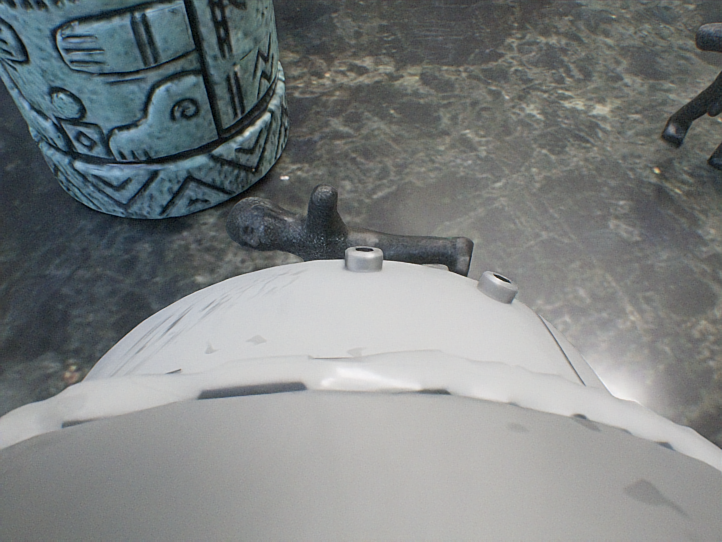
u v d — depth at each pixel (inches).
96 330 6.30
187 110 6.16
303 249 6.01
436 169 7.83
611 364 6.04
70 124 6.23
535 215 7.32
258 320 2.38
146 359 2.37
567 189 7.60
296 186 7.64
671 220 7.26
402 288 2.64
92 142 6.39
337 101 8.73
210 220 7.27
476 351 2.19
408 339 2.19
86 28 5.21
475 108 8.63
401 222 7.25
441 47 9.61
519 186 7.63
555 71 9.20
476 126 8.37
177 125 6.22
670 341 6.21
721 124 8.41
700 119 8.47
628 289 6.62
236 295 2.69
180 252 6.96
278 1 10.52
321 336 2.19
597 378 2.64
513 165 7.88
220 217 7.30
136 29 5.33
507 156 7.99
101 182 6.71
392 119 8.47
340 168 7.84
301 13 10.27
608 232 7.14
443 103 8.70
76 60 5.43
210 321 2.49
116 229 7.18
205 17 5.61
